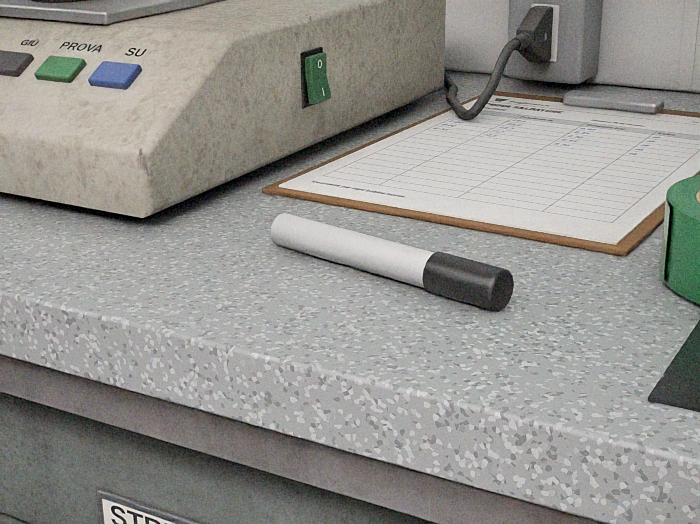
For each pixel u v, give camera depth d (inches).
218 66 24.82
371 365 17.52
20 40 27.39
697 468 14.74
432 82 34.73
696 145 29.39
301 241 21.99
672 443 15.14
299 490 21.05
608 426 15.60
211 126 24.96
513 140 30.11
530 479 16.11
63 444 24.10
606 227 23.19
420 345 18.20
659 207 24.57
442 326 18.91
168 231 23.78
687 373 16.99
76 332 19.97
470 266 19.55
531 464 16.02
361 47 30.39
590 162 27.94
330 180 26.70
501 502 17.36
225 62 25.02
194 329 18.92
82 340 19.95
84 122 24.36
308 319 19.26
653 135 30.45
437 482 17.86
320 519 21.01
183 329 18.92
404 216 24.45
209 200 25.85
